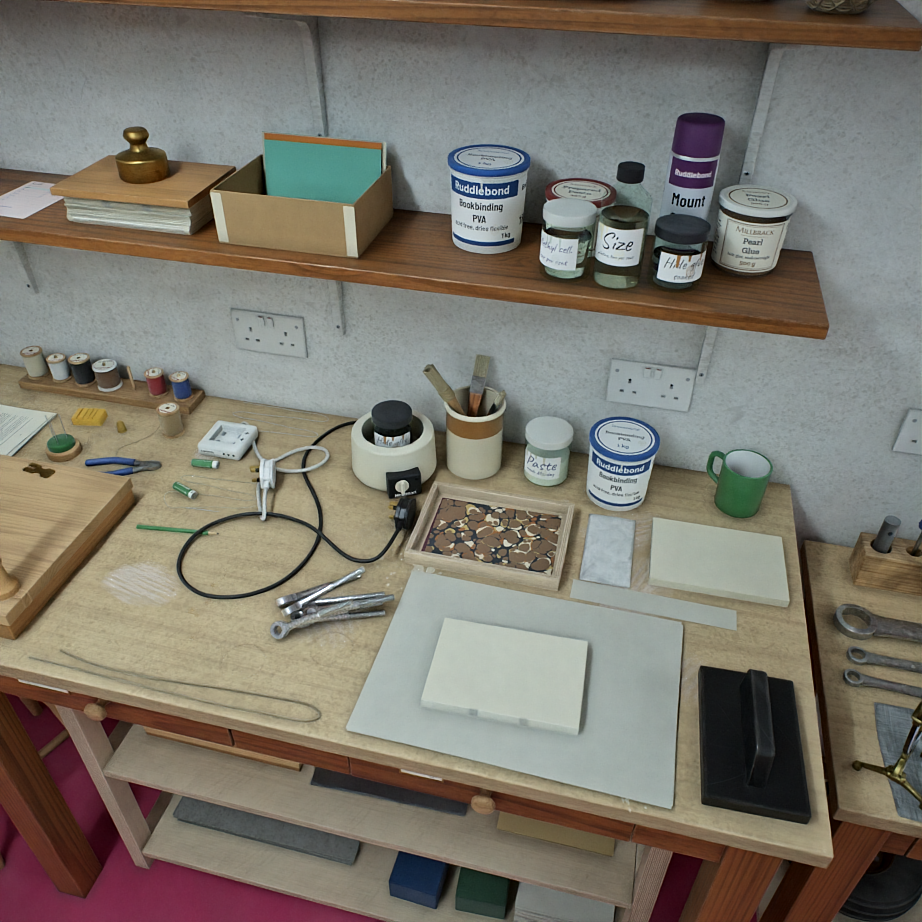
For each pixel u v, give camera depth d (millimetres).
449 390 1374
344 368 1555
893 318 1244
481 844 1445
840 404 1352
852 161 1127
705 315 1061
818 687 1262
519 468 1496
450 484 1419
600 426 1392
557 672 1110
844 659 1282
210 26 1227
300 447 1521
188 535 1346
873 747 1159
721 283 1121
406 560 1297
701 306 1066
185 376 1608
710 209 1212
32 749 1494
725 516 1397
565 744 1040
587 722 1066
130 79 1308
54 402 1651
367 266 1153
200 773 1548
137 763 1563
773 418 1398
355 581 1268
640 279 1129
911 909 1537
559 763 1019
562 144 1207
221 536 1345
